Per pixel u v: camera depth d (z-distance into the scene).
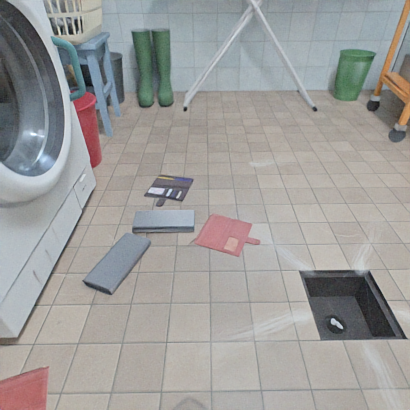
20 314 0.643
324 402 0.559
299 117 1.669
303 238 0.906
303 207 1.026
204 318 0.697
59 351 0.639
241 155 1.324
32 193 0.614
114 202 1.056
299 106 1.808
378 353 0.630
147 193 1.083
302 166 1.244
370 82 2.033
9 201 0.591
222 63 1.948
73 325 0.686
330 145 1.395
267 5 1.747
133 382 0.589
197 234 0.923
